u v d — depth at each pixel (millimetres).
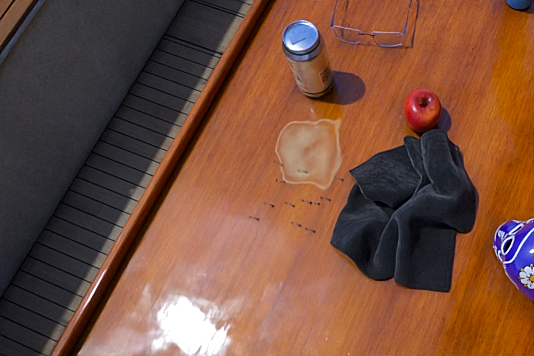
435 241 710
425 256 703
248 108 786
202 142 772
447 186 680
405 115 734
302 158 759
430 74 793
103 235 1523
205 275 713
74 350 689
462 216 690
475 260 706
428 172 693
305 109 783
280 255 718
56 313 1460
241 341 685
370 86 790
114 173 1580
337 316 690
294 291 702
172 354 683
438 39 811
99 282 693
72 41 1390
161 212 742
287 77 800
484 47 803
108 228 1529
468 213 701
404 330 682
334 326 687
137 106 1646
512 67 792
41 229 1523
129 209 1544
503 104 774
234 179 753
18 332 1448
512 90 780
